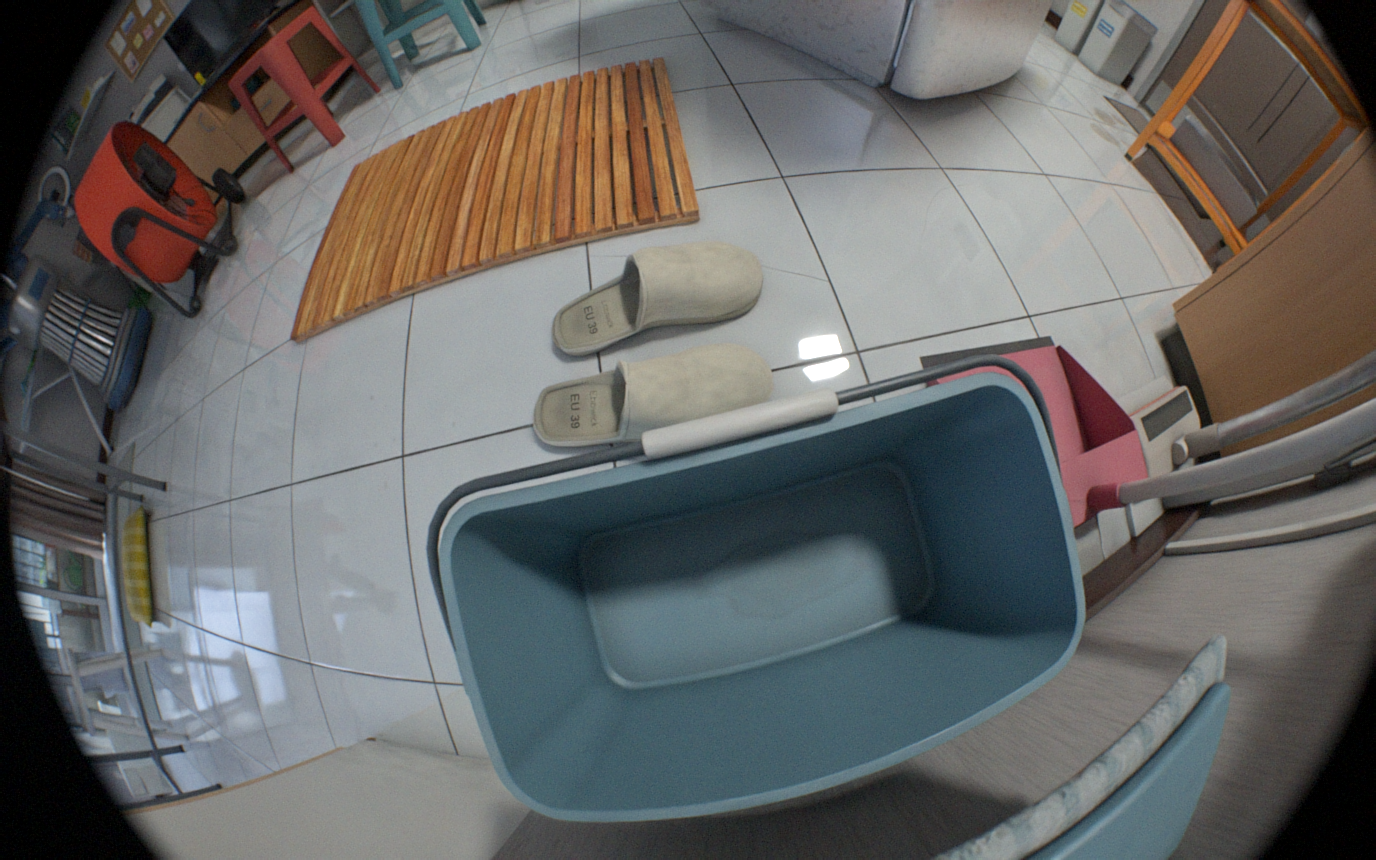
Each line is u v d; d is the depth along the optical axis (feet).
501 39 2.692
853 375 1.479
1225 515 0.739
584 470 1.411
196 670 0.929
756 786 0.559
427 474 1.423
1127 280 1.602
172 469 1.474
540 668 0.846
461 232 1.709
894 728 0.622
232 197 2.321
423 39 3.172
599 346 1.490
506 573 0.873
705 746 0.747
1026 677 0.575
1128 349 1.466
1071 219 1.736
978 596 0.968
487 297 1.659
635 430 1.295
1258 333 0.710
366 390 1.555
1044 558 0.708
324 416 1.527
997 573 0.886
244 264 2.076
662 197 1.687
